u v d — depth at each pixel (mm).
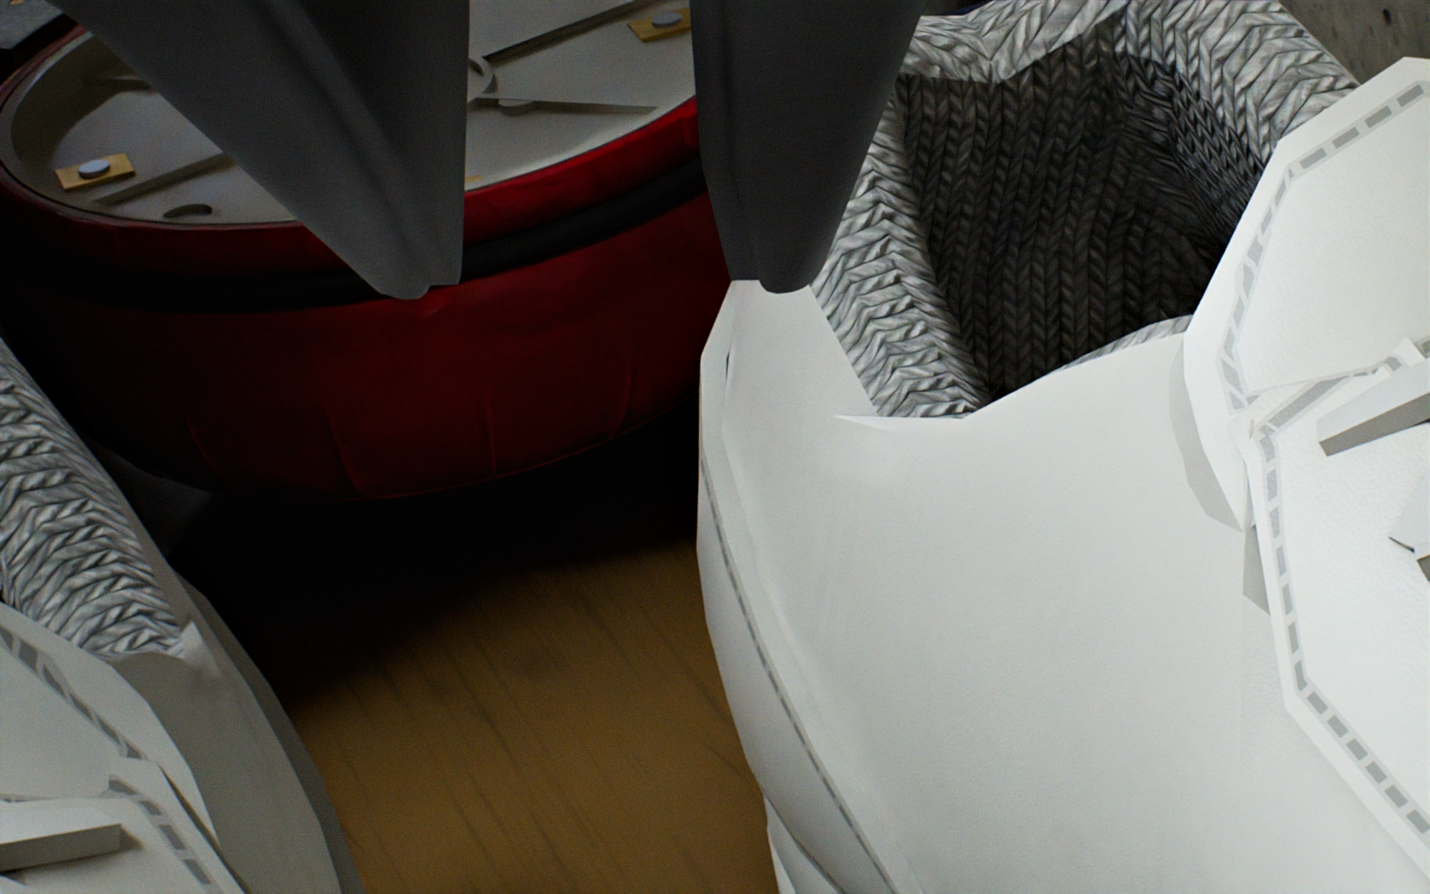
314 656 522
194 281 505
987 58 419
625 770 489
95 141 551
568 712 503
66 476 368
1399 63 332
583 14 569
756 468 402
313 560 545
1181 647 328
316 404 508
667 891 466
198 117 129
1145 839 337
